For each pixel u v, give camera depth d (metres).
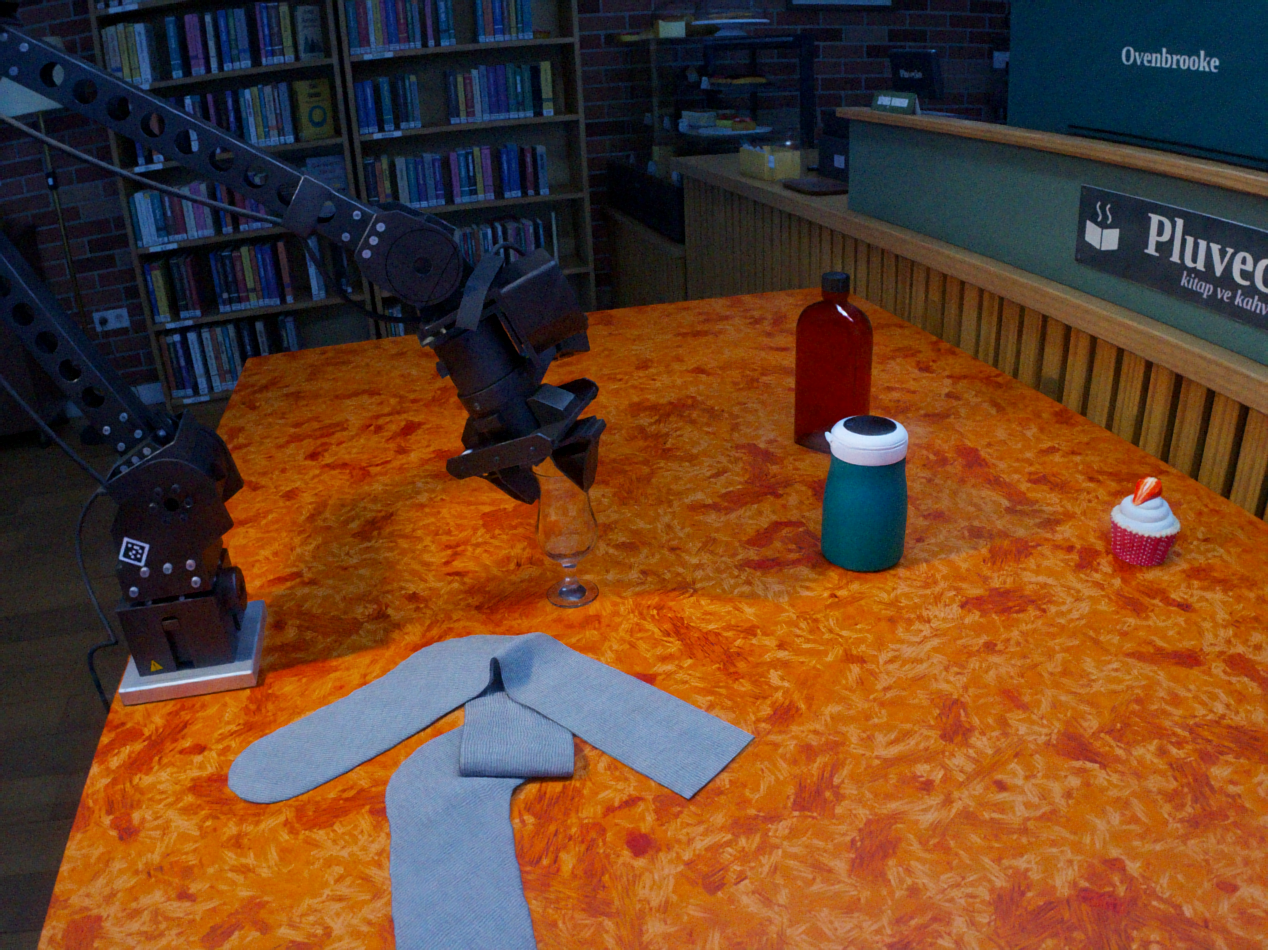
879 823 0.575
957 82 4.177
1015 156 1.325
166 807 0.608
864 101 4.108
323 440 1.221
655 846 0.571
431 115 3.666
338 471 1.126
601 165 3.940
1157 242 1.073
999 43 3.966
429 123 3.674
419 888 0.542
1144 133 1.145
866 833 0.568
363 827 0.593
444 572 0.894
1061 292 1.237
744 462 1.089
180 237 3.353
